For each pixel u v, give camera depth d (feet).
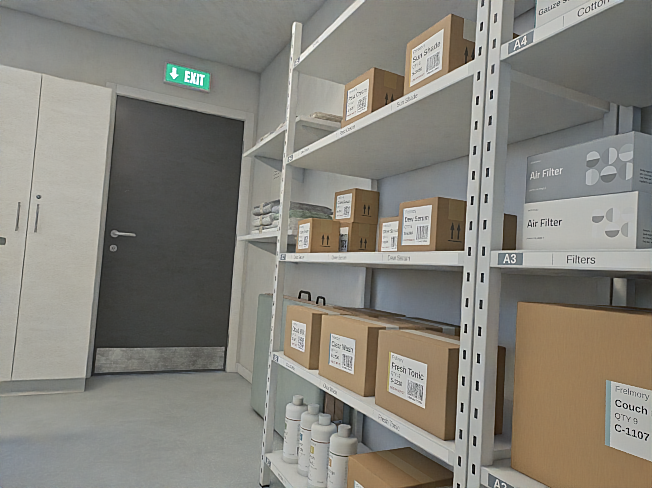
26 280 9.190
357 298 7.210
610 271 2.353
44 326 9.306
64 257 9.478
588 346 2.451
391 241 4.810
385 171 6.294
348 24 5.092
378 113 4.215
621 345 2.305
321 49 5.704
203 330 12.106
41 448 6.836
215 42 11.297
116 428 7.799
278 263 6.187
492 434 2.859
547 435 2.618
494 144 2.923
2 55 10.346
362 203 5.672
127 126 11.411
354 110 4.749
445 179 5.595
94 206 9.731
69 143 9.557
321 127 7.031
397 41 5.389
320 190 8.760
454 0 4.535
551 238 2.684
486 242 2.912
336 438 4.849
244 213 12.593
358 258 4.318
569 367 2.534
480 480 2.810
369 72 4.558
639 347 2.232
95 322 11.026
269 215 8.326
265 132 12.091
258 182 12.276
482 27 3.106
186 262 11.953
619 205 2.367
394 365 3.773
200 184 12.145
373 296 6.806
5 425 7.648
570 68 2.995
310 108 9.526
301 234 5.727
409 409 3.557
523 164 4.579
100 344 11.063
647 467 2.163
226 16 10.086
